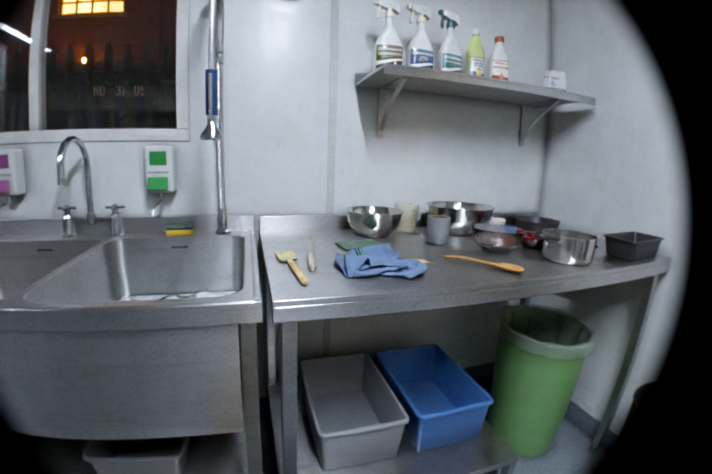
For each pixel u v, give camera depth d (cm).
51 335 57.6
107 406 62.5
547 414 114.4
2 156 100.0
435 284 76.6
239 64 120.1
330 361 131.4
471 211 119.2
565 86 133.0
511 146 152.3
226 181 126.8
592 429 124.2
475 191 152.1
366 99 133.0
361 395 132.7
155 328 61.4
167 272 117.6
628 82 111.1
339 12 124.3
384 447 99.1
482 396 109.9
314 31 123.7
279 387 137.0
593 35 123.8
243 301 64.5
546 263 93.4
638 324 104.3
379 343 155.5
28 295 62.6
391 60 113.0
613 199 122.7
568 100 129.8
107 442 95.5
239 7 116.2
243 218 129.2
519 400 119.1
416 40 114.8
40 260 106.9
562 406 114.2
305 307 67.4
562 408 114.6
